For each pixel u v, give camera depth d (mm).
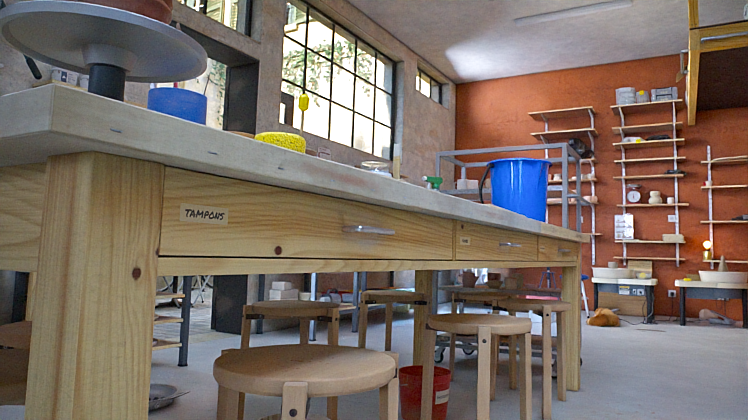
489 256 1482
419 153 6846
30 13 517
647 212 6558
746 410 2327
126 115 477
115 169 510
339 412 2163
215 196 624
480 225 1422
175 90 772
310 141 4864
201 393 2384
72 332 479
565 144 2932
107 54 596
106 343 498
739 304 5995
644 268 6463
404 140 6492
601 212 6823
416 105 6806
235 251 650
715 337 4612
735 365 3358
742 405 2408
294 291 4336
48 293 503
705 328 5235
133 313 523
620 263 6649
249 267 670
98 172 494
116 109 468
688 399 2494
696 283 5354
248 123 4259
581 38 6197
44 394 491
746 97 5797
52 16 534
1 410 2046
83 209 488
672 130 6500
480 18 5764
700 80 5306
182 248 581
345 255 859
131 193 524
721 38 4053
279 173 657
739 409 2340
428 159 7090
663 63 6628
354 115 5743
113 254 506
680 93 6496
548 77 7325
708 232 6215
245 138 607
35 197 568
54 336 492
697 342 4298
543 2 5351
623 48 6440
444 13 5671
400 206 975
